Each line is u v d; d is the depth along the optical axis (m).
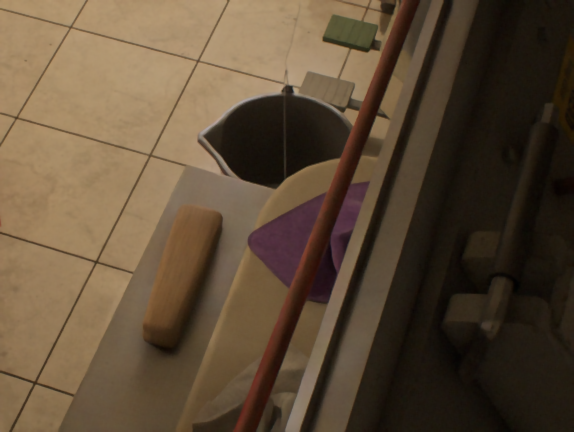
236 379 1.764
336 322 1.218
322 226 1.221
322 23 3.658
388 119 3.444
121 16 3.675
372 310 1.213
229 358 1.788
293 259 1.883
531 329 1.192
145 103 3.478
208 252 2.099
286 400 1.709
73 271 3.153
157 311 2.025
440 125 1.335
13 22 3.661
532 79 1.449
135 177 3.327
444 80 1.379
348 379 1.173
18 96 3.494
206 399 1.750
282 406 1.707
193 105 3.474
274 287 1.857
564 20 1.533
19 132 3.418
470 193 1.310
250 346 1.798
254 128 3.179
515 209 1.248
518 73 1.427
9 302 3.100
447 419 1.213
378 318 1.202
